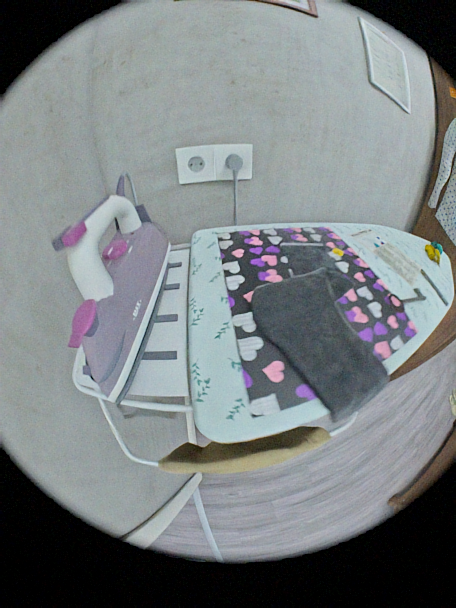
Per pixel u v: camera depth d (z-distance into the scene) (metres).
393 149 0.294
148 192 0.339
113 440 0.152
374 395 0.119
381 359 0.136
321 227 0.380
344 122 0.261
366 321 0.180
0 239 0.052
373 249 0.315
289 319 0.183
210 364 0.157
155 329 0.203
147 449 0.230
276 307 0.195
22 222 0.088
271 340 0.169
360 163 0.344
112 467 0.097
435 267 0.266
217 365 0.156
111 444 0.140
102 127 0.199
